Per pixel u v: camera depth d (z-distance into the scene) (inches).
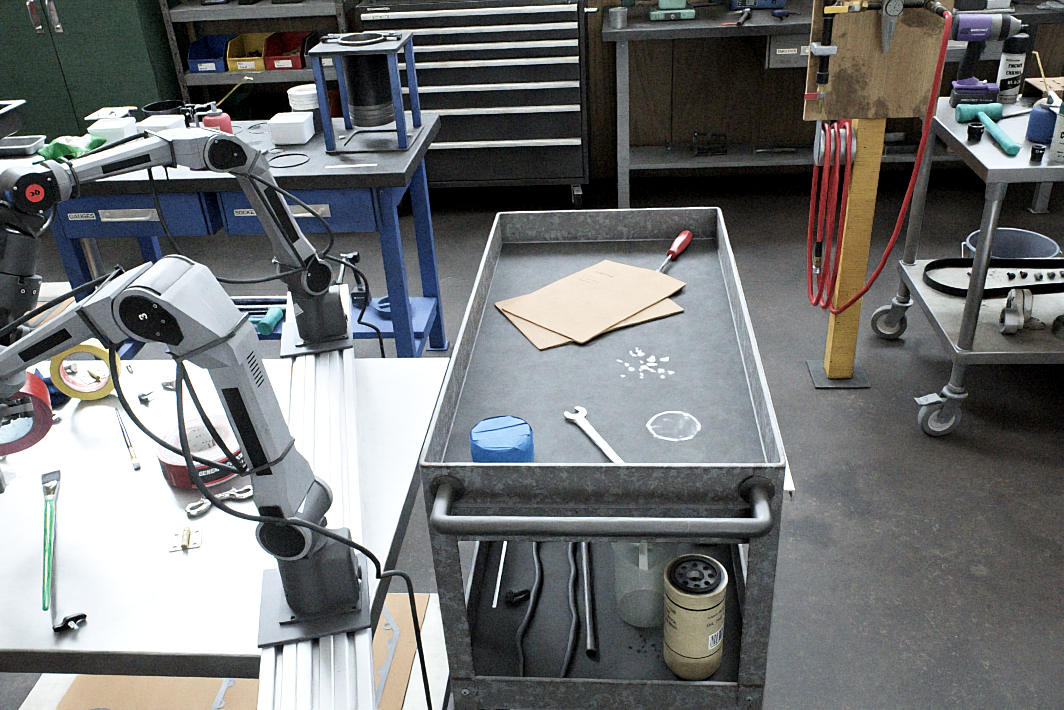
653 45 183.02
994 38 108.03
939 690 79.77
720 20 160.23
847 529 98.15
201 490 35.18
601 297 69.67
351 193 106.00
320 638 41.46
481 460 51.13
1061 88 109.54
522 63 166.72
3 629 45.24
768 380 124.67
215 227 110.77
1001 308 113.94
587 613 63.48
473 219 182.10
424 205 126.03
